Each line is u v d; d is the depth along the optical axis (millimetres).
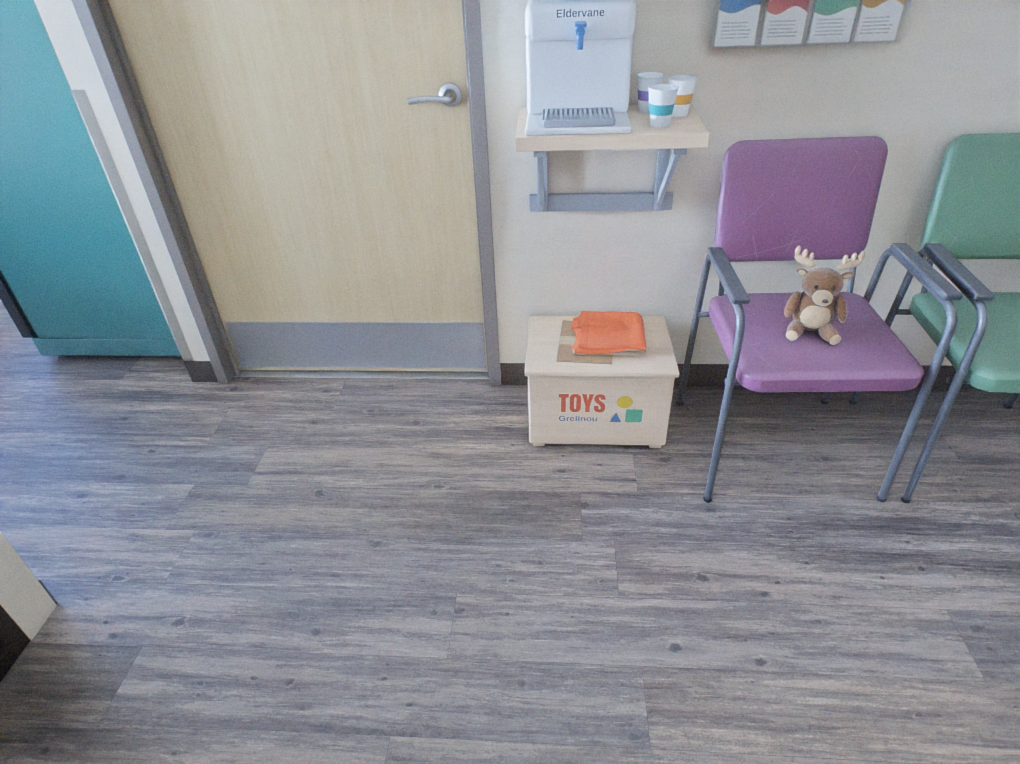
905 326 2165
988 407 2212
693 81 1628
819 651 1528
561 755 1363
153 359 2645
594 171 1922
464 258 2194
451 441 2172
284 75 1882
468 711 1444
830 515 1857
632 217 1999
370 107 1920
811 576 1694
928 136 1806
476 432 2205
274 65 1868
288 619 1649
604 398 1987
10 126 2089
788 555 1750
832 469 2003
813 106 1778
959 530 1798
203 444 2208
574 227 2031
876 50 1689
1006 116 1764
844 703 1429
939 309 1843
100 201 2223
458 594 1689
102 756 1398
